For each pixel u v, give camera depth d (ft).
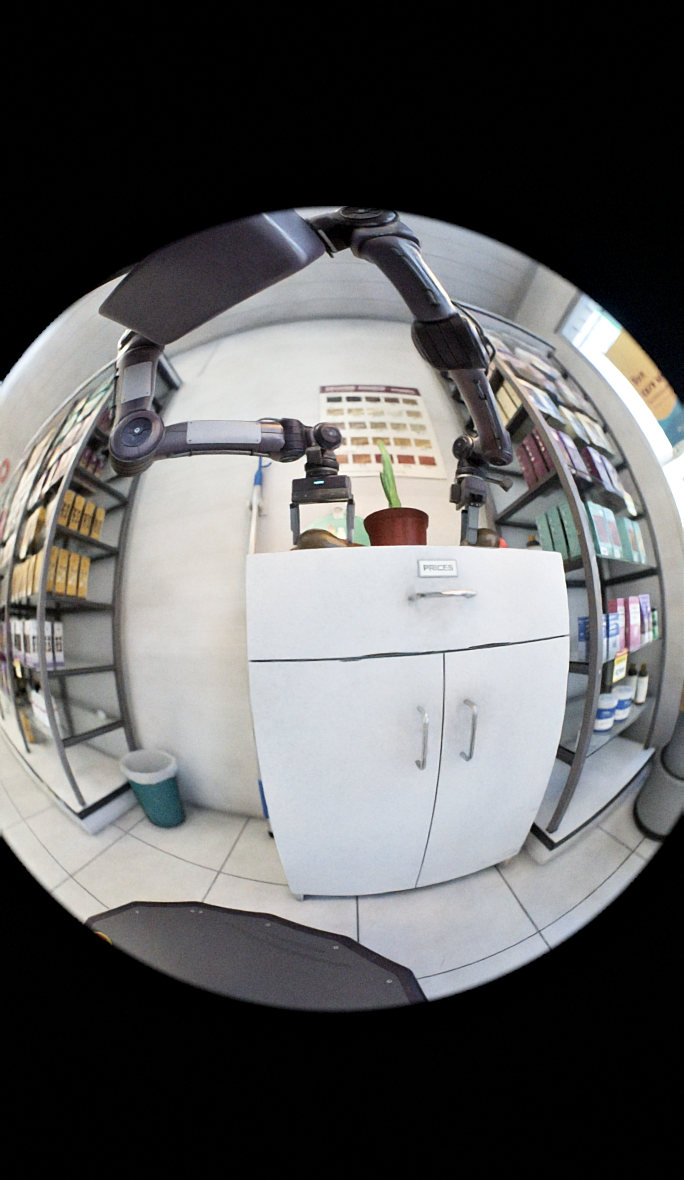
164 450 0.962
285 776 1.271
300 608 1.338
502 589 1.312
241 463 2.989
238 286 0.304
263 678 1.317
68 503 1.775
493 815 1.189
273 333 3.324
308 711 1.297
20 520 1.551
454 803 1.218
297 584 1.348
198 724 2.752
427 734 1.146
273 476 2.954
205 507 2.956
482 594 1.314
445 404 2.998
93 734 1.916
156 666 2.822
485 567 1.325
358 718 1.287
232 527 2.918
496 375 1.628
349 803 1.246
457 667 1.290
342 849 1.212
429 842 1.194
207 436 1.072
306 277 1.834
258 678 1.318
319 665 1.314
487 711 1.263
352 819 1.235
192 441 1.031
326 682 1.306
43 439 1.954
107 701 2.767
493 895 0.816
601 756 1.695
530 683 1.263
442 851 1.178
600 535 1.365
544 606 1.294
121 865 0.873
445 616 1.312
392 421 2.961
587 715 1.184
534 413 1.355
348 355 3.148
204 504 2.960
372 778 1.256
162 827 1.909
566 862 0.678
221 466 2.999
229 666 2.795
